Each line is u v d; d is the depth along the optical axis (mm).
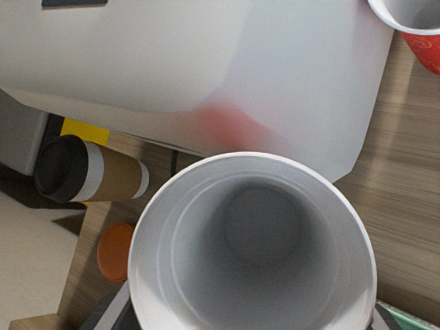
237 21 148
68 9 201
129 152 458
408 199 286
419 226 280
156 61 160
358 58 241
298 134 202
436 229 273
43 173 365
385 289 286
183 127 169
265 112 168
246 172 141
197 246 184
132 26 171
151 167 435
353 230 120
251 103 160
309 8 174
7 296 533
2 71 239
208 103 154
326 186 117
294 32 167
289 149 208
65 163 349
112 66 175
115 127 225
